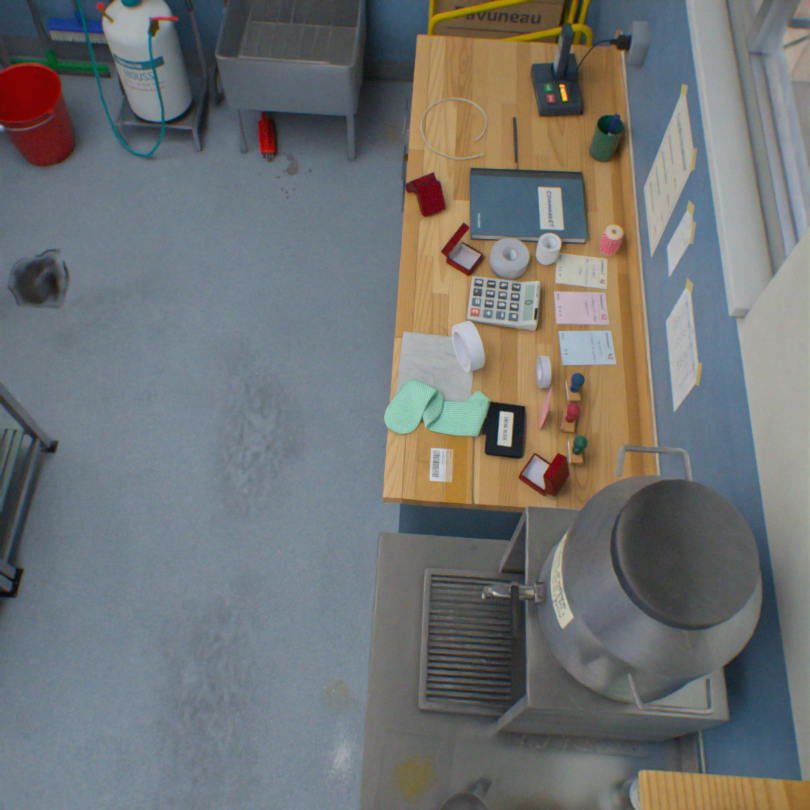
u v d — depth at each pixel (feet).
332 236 9.947
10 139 9.983
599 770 4.719
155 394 8.942
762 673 3.879
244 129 10.676
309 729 7.475
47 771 7.267
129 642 7.775
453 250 6.533
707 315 4.906
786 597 3.687
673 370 5.470
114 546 8.182
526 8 9.375
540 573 4.098
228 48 9.607
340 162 10.468
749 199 4.619
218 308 9.451
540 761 4.732
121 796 7.194
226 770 7.307
